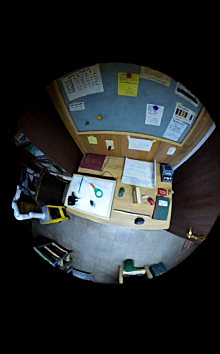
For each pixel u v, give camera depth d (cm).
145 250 94.7
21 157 58.9
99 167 74.0
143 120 38.0
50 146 40.7
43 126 28.9
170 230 64.1
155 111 29.9
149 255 86.6
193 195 44.6
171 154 59.0
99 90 23.6
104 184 63.1
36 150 52.4
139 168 74.3
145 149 63.5
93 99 29.1
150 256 84.7
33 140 25.3
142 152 68.6
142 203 60.9
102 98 28.5
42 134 30.7
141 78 14.2
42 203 145.3
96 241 111.2
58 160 51.8
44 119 27.1
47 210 83.9
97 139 63.3
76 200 54.5
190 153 46.9
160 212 54.3
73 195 60.6
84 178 66.5
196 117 18.9
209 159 26.9
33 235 93.2
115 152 77.1
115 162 79.0
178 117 26.7
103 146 71.3
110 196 58.8
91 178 66.0
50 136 38.0
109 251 100.4
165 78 9.1
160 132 42.2
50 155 42.6
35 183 89.9
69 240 109.0
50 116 30.7
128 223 55.0
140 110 32.3
